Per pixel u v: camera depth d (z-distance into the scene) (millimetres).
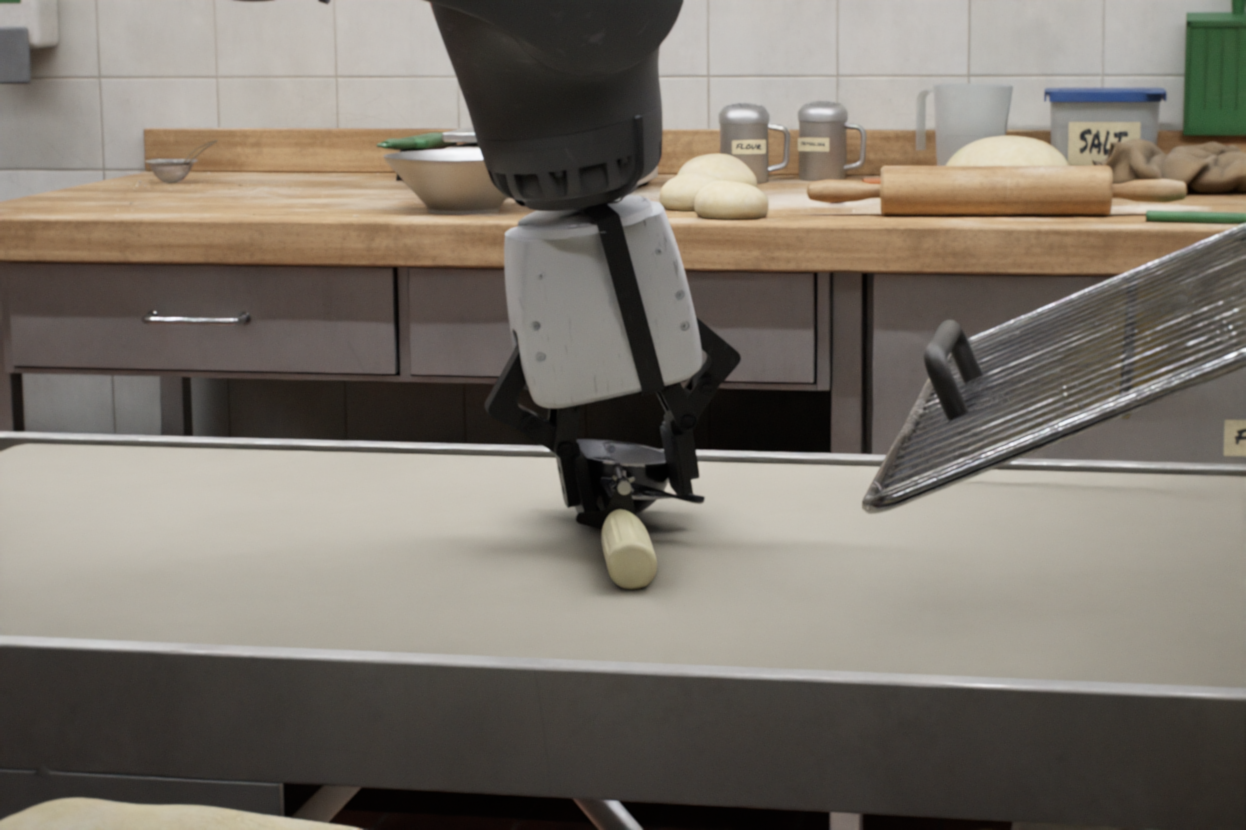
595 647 1228
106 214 3472
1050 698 1137
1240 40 3814
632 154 1395
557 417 1456
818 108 3880
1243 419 3205
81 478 1653
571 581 1362
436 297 3378
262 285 3422
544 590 1342
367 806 3852
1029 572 1372
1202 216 3197
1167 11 3886
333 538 1471
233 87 4188
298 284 3412
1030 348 1481
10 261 3457
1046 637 1239
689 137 4034
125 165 4246
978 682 1147
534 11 1308
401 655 1202
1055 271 3191
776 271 3260
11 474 1669
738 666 1193
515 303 1436
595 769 1184
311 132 4151
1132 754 1134
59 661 1226
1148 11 3892
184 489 1615
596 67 1338
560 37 1319
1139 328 1370
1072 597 1316
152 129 4202
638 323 1436
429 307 3383
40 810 906
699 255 3273
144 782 1229
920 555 1414
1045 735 1140
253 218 3395
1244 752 1125
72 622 1286
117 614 1301
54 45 4210
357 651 1210
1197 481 1608
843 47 3988
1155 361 1226
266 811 1219
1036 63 3937
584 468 1462
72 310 3480
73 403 4336
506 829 3743
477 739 1192
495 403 1452
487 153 1409
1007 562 1395
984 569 1379
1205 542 1439
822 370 3309
